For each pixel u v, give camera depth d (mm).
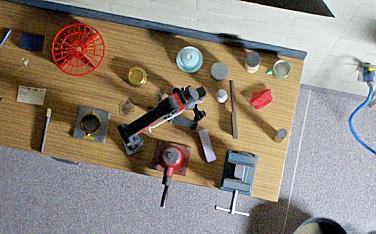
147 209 5475
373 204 5456
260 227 5453
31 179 5506
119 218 5472
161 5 4209
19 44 4677
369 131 5503
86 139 4612
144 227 5464
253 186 4581
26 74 4660
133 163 4603
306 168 5486
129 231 5463
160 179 5493
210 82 4640
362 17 3723
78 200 5488
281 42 4465
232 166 4544
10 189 5501
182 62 4582
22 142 4624
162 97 4636
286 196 5470
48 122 4618
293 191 5472
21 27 4686
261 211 5463
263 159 4595
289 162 5491
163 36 4669
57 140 4622
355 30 3946
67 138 4622
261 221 5457
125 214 5474
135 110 4631
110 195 5488
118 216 5474
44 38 4672
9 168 5515
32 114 4638
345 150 5493
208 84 4639
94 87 4647
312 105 5525
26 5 4699
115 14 4598
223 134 4611
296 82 4633
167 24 4584
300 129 5511
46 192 5496
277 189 4578
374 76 4584
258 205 5467
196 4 4061
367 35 3990
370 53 4322
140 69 4635
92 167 5507
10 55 4672
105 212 5478
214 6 4028
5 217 5484
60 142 4621
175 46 4663
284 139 4603
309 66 4899
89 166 5508
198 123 4619
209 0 3949
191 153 4604
